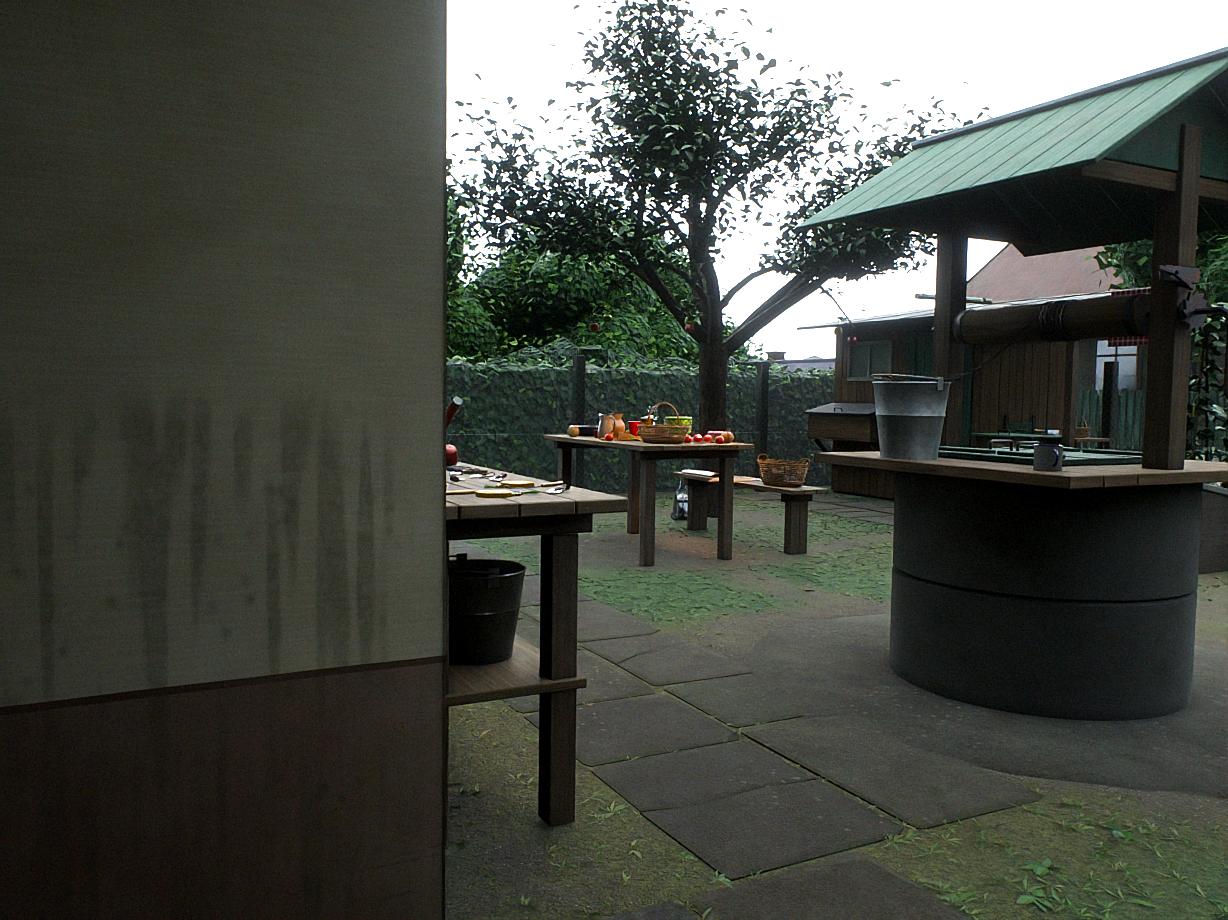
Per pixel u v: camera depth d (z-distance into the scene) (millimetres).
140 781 1387
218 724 1430
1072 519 3111
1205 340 7960
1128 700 3144
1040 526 3142
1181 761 2798
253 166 1402
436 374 1547
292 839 1491
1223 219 3593
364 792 1538
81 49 1295
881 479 9928
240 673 1440
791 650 3964
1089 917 1958
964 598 3297
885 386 3482
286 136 1420
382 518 1523
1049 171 2792
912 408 3437
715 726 3046
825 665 3747
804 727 3038
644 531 5861
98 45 1303
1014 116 3637
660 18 8348
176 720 1404
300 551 1468
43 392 1300
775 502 9529
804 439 11213
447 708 2180
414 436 1538
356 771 1530
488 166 7364
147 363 1356
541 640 2339
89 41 1298
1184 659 3252
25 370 1289
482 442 9043
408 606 1551
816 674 3624
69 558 1327
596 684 3469
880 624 4440
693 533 7307
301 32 1421
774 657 3854
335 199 1458
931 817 2402
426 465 1550
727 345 8292
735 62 5848
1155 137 3015
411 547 1547
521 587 2477
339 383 1479
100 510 1341
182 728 1408
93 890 1368
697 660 3798
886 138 7007
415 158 1509
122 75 1319
